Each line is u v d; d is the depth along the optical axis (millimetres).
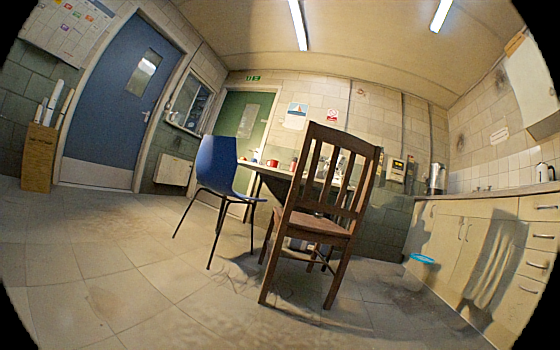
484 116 746
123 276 441
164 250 828
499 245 268
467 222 654
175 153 2162
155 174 1844
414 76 1421
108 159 1245
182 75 1803
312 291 865
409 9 638
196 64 1969
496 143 593
